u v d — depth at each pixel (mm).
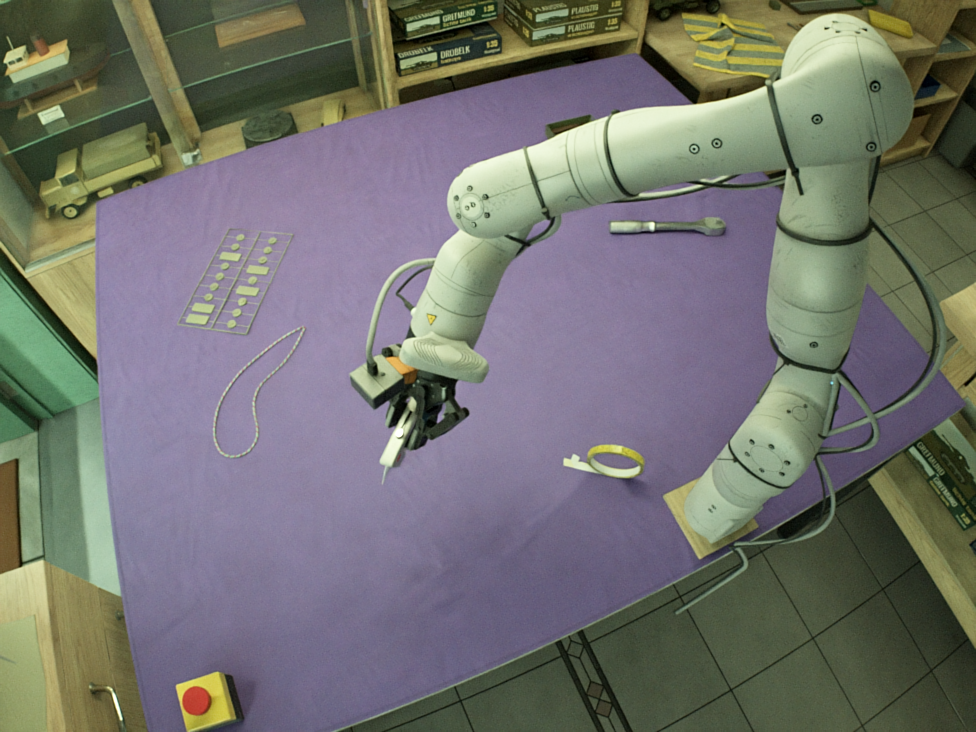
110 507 939
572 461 988
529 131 1468
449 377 668
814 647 1554
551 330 1134
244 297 1185
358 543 915
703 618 1621
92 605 930
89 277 1673
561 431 1019
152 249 1267
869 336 1122
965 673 1462
